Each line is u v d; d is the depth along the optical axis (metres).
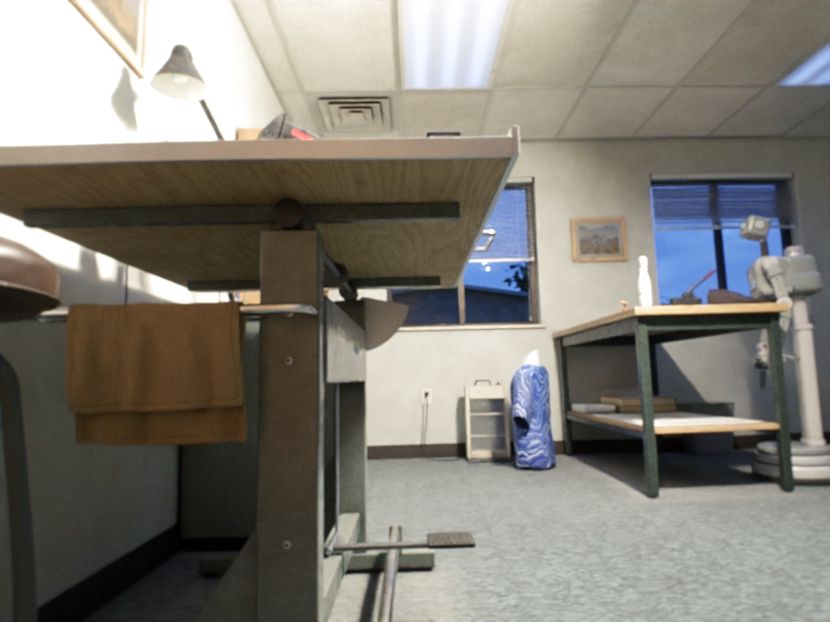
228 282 1.798
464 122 4.165
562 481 3.153
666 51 3.308
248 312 0.880
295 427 0.927
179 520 2.032
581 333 3.706
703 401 4.281
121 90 1.684
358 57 3.301
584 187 4.472
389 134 4.334
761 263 2.995
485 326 4.294
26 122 1.256
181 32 2.146
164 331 0.864
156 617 1.435
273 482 0.915
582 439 4.228
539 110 4.014
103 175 0.880
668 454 4.088
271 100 3.562
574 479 3.205
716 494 2.704
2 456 1.160
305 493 0.914
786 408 2.717
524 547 1.961
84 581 1.427
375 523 2.341
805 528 2.067
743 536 1.996
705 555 1.806
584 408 3.790
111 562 1.564
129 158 0.824
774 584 1.539
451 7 2.864
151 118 1.884
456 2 2.826
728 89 3.767
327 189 0.969
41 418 1.285
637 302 4.365
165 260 1.492
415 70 3.440
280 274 0.958
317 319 0.950
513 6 2.872
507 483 3.129
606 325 3.230
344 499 1.763
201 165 0.852
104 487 1.543
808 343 2.981
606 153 4.510
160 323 0.867
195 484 2.025
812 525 2.104
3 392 0.664
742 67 3.491
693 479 3.106
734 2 2.868
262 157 0.828
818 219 4.478
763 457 2.974
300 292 0.955
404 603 1.499
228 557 1.738
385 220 1.049
